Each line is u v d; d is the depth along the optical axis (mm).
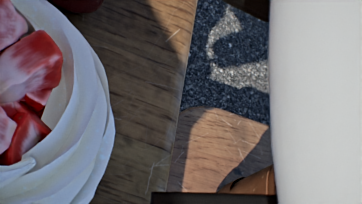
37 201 114
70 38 129
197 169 541
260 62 1262
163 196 60
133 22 193
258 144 587
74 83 122
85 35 182
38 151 116
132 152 173
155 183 173
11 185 110
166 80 190
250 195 51
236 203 52
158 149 178
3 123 109
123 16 192
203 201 55
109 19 188
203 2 1252
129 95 181
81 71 127
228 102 1176
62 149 118
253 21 1301
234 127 581
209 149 556
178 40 199
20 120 113
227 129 575
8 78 113
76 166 118
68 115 120
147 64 189
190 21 206
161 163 177
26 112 117
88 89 125
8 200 110
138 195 169
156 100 185
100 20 187
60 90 124
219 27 1245
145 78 186
